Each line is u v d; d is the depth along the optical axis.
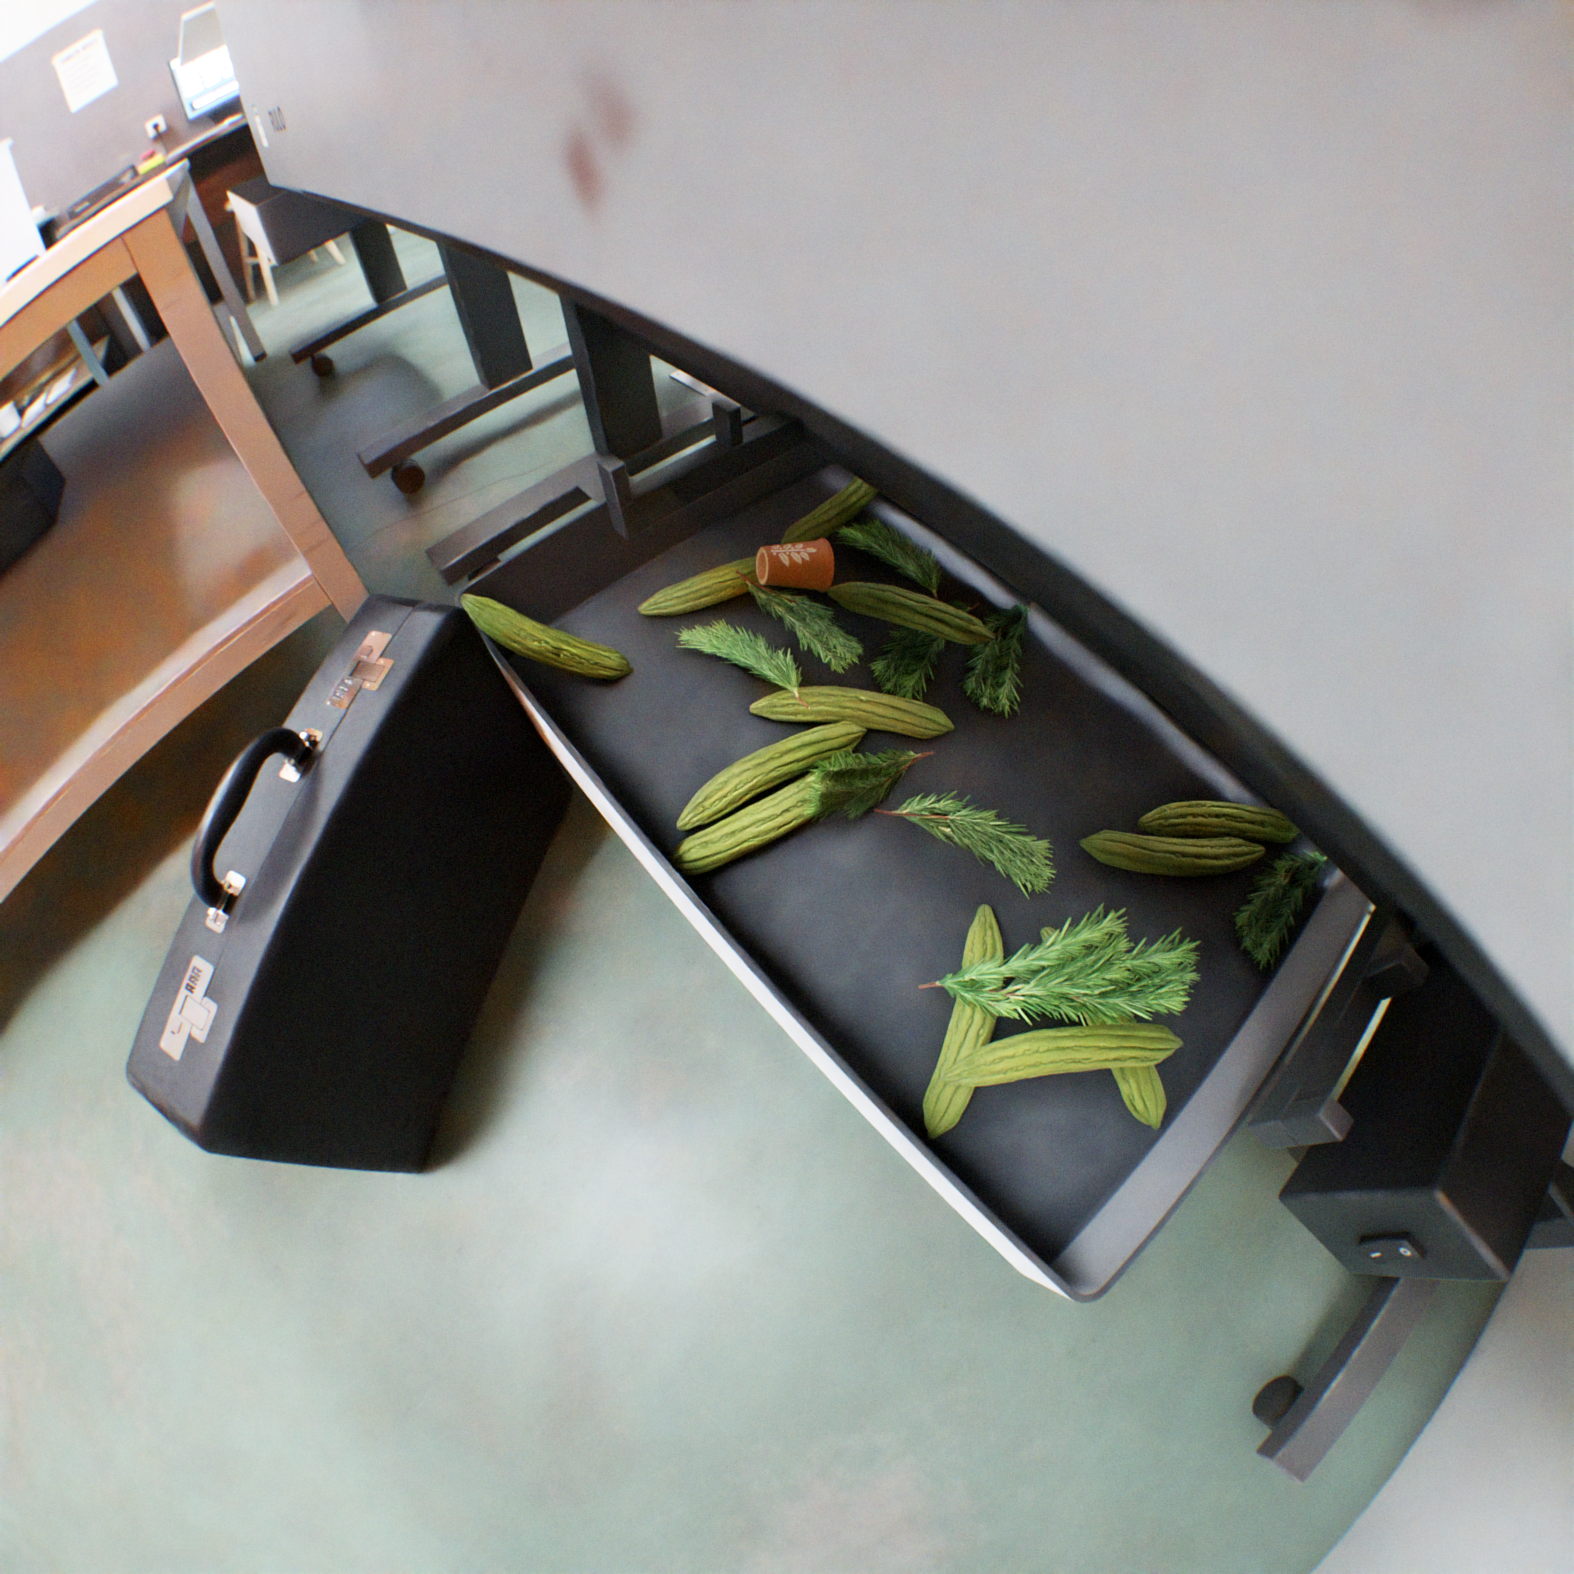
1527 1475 0.220
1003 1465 0.465
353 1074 0.461
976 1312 0.545
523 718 0.631
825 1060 0.474
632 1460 0.467
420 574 0.975
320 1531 0.367
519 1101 0.636
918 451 0.099
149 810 0.781
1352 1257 0.288
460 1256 0.557
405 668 0.464
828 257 0.084
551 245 0.134
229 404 0.468
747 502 0.845
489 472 1.090
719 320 0.112
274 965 0.369
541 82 0.092
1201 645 0.081
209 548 0.704
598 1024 0.676
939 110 0.056
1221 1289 0.535
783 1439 0.485
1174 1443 0.458
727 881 0.622
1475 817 0.058
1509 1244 0.187
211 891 0.356
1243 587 0.071
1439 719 0.057
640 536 0.763
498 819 0.625
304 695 0.455
